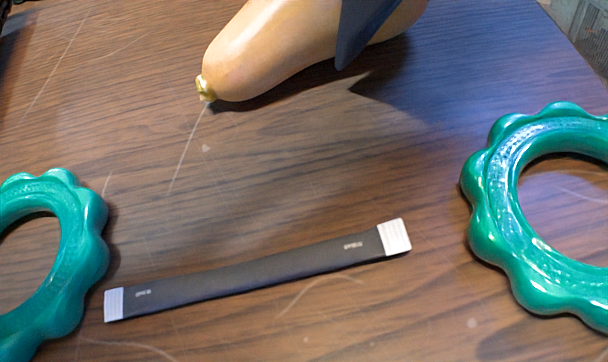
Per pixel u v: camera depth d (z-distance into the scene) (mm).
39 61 252
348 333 129
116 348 137
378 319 130
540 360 114
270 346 130
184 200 168
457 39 198
